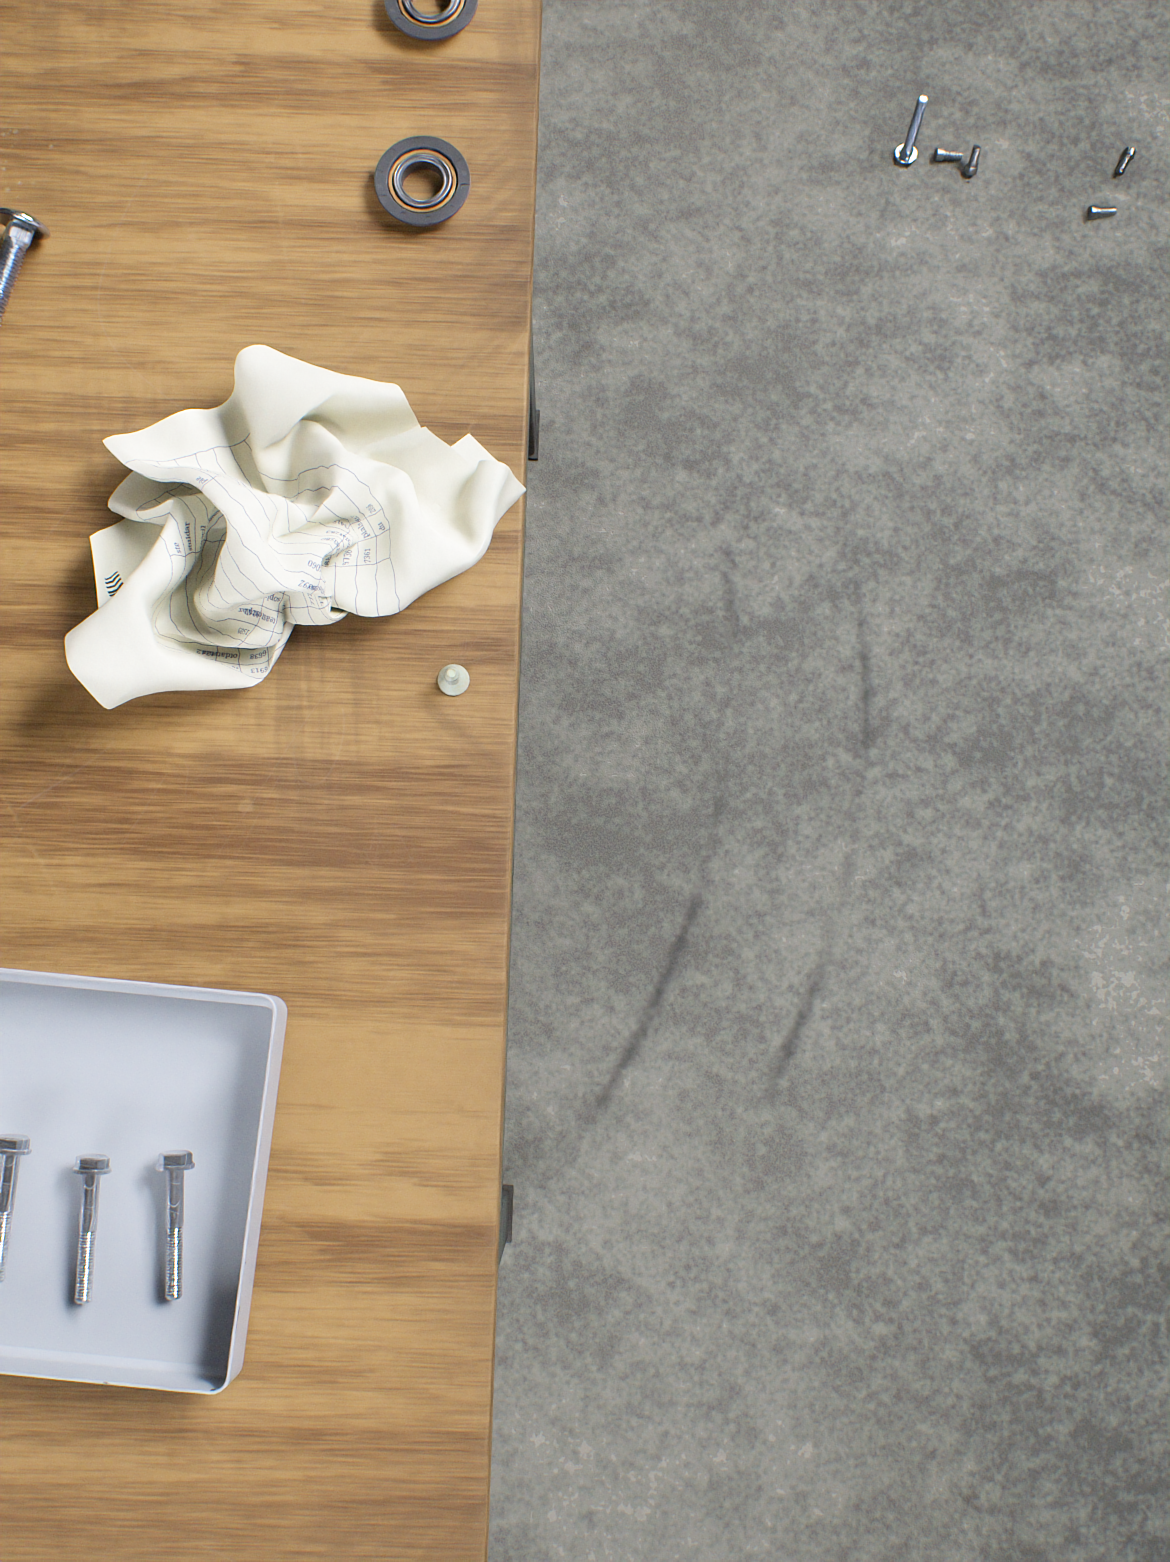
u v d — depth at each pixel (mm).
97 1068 594
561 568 1486
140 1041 596
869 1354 1377
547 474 1501
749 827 1449
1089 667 1478
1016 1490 1360
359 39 664
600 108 1562
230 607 594
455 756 616
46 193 651
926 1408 1370
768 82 1569
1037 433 1514
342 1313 582
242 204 652
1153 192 1555
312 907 606
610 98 1564
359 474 591
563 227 1541
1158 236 1548
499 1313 1378
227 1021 597
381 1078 596
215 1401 577
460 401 639
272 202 652
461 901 607
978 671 1476
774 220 1545
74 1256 583
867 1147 1405
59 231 649
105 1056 595
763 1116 1408
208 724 617
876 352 1525
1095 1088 1416
